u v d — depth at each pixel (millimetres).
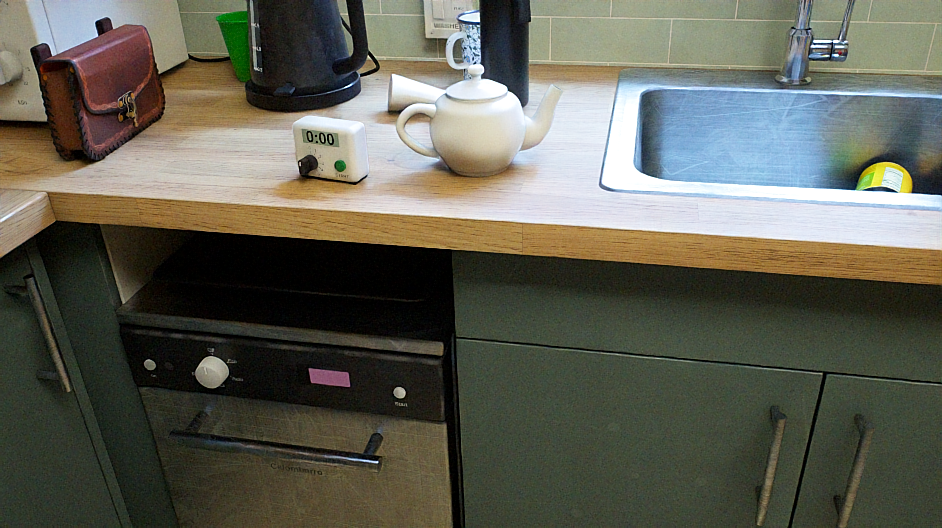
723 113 1237
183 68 1431
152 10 1318
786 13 1263
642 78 1280
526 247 856
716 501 1025
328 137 920
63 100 997
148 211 939
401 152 1031
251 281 1071
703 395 950
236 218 917
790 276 852
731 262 815
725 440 975
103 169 1012
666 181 918
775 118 1224
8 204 924
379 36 1420
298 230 907
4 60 1077
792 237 793
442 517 1131
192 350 1069
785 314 875
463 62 1265
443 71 1360
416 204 889
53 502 1062
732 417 956
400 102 1142
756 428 957
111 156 1052
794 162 1246
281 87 1163
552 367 976
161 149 1069
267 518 1213
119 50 1059
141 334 1075
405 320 1030
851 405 914
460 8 1334
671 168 1291
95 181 977
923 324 847
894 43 1251
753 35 1289
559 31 1350
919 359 868
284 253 1193
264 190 937
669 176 1297
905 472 943
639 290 899
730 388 937
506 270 922
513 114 920
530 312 944
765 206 857
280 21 1149
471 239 866
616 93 1213
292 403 1080
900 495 961
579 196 895
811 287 853
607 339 939
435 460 1079
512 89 1141
